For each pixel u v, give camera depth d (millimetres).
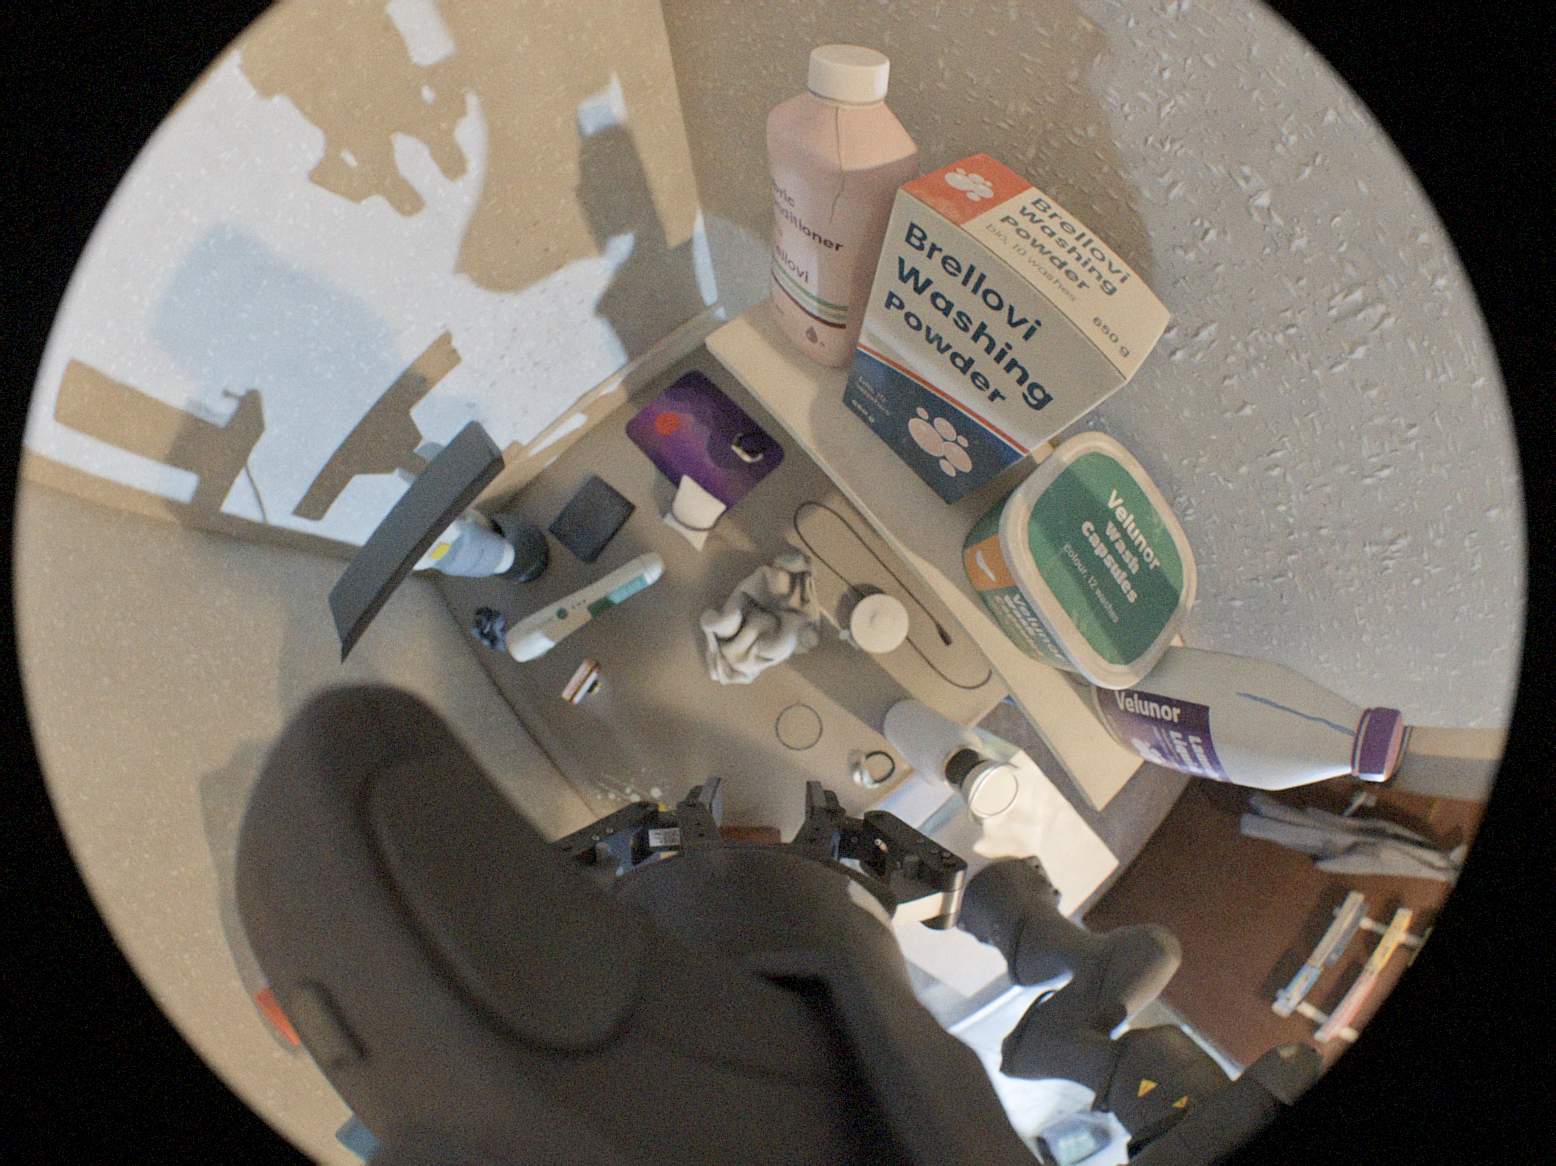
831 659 650
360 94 100
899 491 308
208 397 173
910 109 172
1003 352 159
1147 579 214
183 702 146
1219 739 162
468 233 294
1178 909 964
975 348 170
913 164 146
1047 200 127
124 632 97
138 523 135
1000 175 129
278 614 315
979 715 635
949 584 300
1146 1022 907
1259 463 151
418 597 609
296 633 330
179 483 181
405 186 205
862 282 229
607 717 646
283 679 282
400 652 494
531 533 631
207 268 99
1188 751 192
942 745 434
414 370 376
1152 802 1420
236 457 240
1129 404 218
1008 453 206
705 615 598
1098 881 606
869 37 136
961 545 303
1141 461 237
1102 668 209
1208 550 220
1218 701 165
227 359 172
